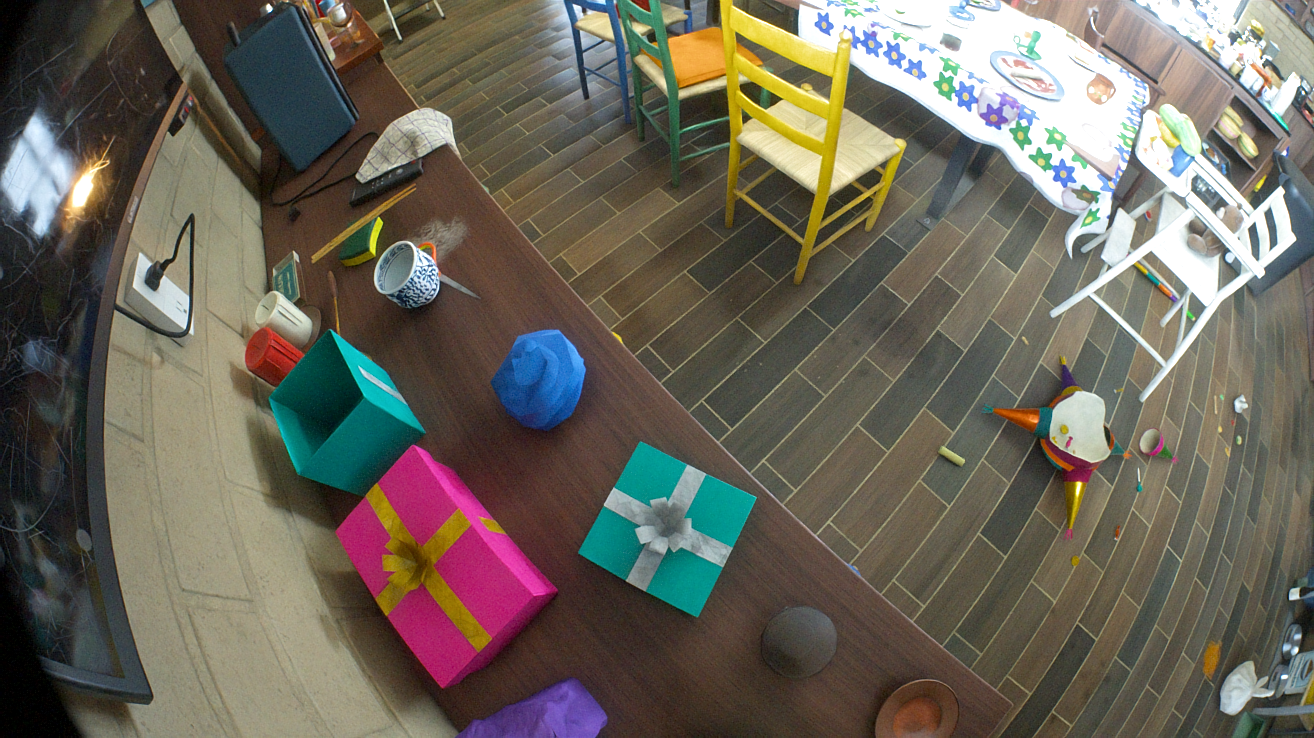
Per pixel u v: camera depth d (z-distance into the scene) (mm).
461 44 2668
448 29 2842
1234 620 890
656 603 430
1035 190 1975
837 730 359
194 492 222
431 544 364
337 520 439
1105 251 1346
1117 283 1712
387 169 712
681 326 1567
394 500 382
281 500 363
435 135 779
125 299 203
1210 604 964
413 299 552
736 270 1682
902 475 1325
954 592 1140
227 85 656
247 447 350
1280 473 1179
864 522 1257
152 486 167
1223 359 1515
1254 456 1249
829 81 2325
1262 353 1530
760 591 439
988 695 364
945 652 397
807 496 1297
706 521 447
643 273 1670
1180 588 1032
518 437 514
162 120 270
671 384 1464
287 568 298
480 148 2039
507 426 520
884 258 1725
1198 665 841
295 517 369
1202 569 1048
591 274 1666
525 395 466
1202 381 1460
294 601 274
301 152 735
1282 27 1669
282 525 335
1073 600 1086
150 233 280
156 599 107
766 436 1387
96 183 127
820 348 1535
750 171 1939
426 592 340
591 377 555
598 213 1812
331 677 243
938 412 1424
